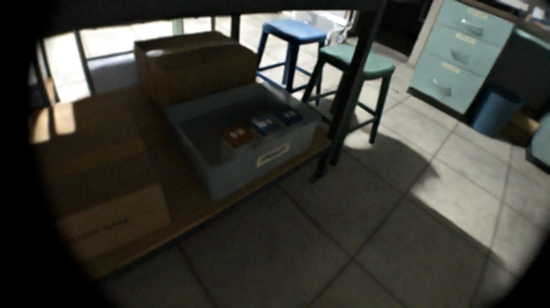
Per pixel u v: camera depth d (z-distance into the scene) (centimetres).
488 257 80.6
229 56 85.7
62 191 37.3
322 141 87.5
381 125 143.4
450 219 93.9
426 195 103.1
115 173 43.7
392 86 194.9
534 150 133.1
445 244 83.8
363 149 121.8
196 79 78.3
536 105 170.4
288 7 41.0
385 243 81.1
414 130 145.7
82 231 37.3
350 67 73.5
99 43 166.3
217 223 76.5
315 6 45.5
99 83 101.2
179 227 52.5
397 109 163.9
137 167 46.1
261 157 63.7
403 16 361.8
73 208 35.6
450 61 153.9
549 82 158.9
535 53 159.5
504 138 159.8
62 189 37.7
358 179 104.2
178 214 55.0
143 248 46.7
